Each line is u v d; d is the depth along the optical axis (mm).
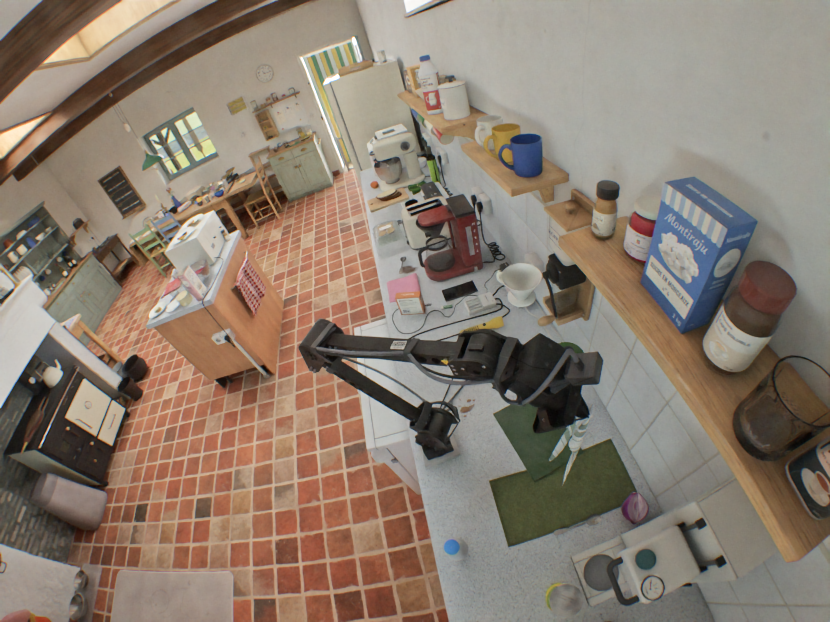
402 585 1348
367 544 1539
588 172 678
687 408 524
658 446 647
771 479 222
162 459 2224
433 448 893
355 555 1507
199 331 2178
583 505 739
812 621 199
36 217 3565
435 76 1172
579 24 482
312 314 3029
